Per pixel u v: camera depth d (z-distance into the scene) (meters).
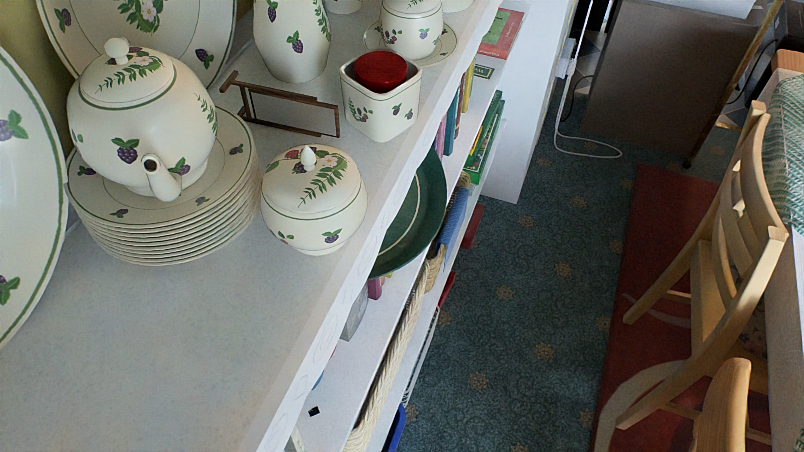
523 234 2.062
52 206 0.476
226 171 0.502
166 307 0.483
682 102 2.166
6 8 0.467
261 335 0.468
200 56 0.662
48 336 0.464
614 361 1.740
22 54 0.492
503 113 1.865
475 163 1.604
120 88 0.412
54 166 0.470
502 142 1.955
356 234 0.536
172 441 0.413
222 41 0.684
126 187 0.487
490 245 2.028
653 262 1.983
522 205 2.151
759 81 2.439
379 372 1.300
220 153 0.522
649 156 2.334
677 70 2.082
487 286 1.918
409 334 1.287
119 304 0.484
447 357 1.751
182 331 0.469
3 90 0.428
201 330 0.470
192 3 0.646
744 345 1.248
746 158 1.110
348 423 0.823
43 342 0.460
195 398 0.434
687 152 2.317
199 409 0.428
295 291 0.496
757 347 1.235
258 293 0.494
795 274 1.037
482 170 1.615
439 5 0.667
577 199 2.176
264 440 0.420
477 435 1.603
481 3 0.801
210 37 0.671
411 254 0.705
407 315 1.151
